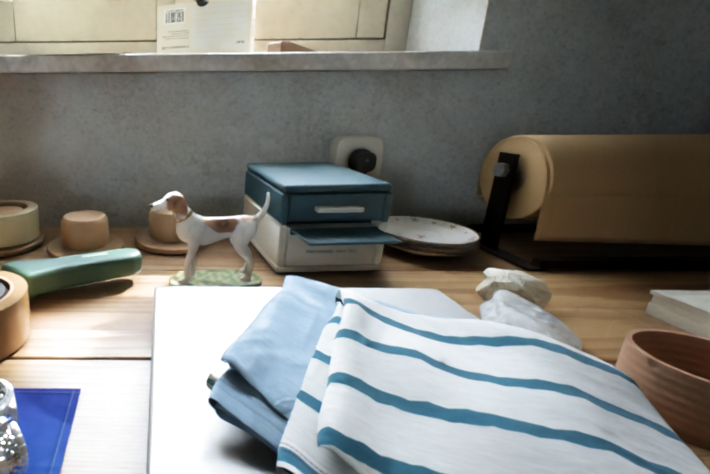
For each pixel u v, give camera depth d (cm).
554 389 24.1
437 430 22.3
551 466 19.7
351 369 25.4
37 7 90.7
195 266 52.0
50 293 49.8
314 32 91.0
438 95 73.2
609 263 54.4
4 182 79.1
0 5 90.7
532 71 71.8
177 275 52.5
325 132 75.4
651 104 73.0
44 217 80.9
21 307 38.2
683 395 27.6
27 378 34.7
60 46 92.8
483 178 65.4
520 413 22.6
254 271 55.6
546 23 69.7
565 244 64.8
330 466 21.4
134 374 35.1
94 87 74.0
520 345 27.8
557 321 38.8
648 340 32.7
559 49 70.8
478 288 46.9
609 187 54.0
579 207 54.9
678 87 72.1
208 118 75.1
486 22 69.9
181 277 51.9
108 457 27.0
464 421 22.5
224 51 78.6
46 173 78.5
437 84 72.7
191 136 76.1
